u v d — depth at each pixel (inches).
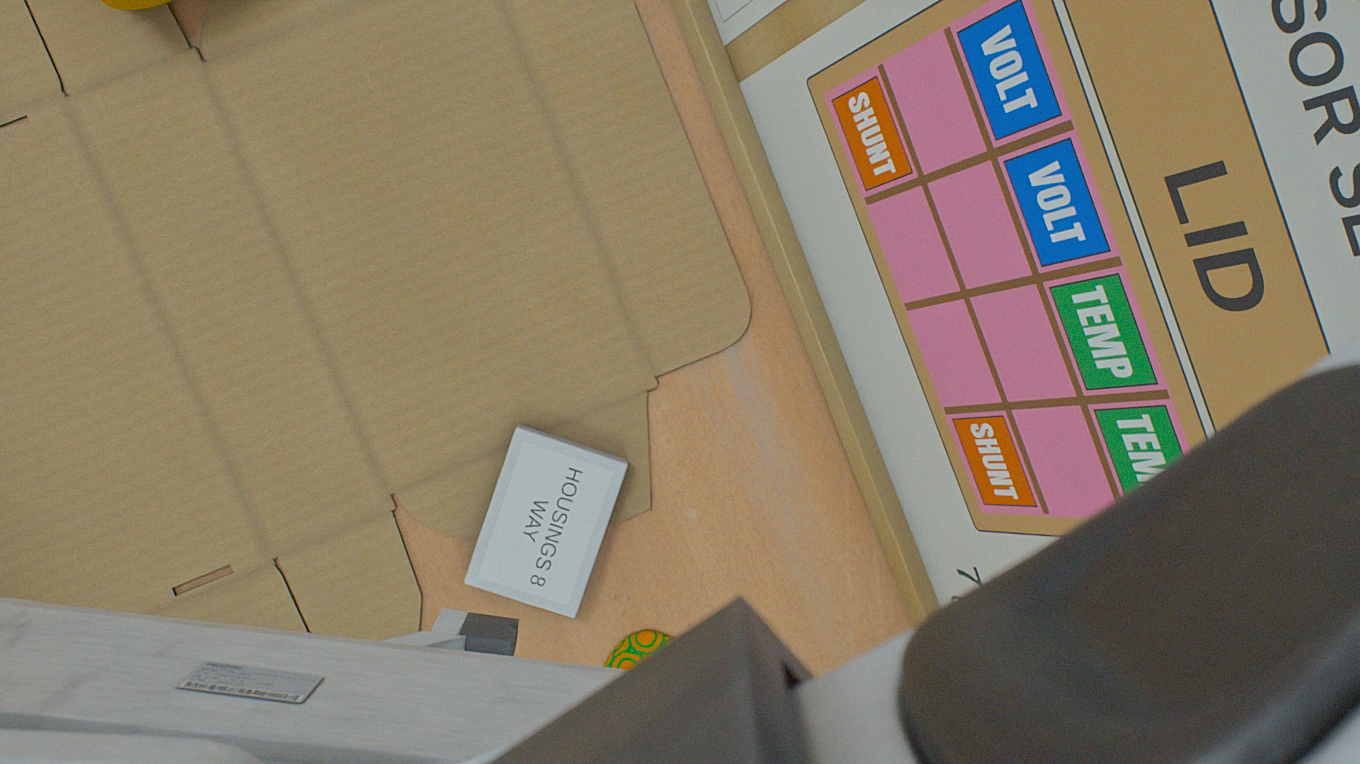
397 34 21.72
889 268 20.20
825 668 23.51
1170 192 14.68
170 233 21.70
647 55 22.11
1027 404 18.54
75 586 22.11
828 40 19.20
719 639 2.17
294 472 22.25
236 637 5.93
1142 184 15.00
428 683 5.69
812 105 20.25
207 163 21.65
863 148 19.53
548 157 22.13
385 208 21.97
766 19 20.45
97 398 21.85
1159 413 16.27
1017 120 16.38
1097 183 15.61
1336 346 13.57
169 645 5.69
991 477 20.07
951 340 19.53
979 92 16.78
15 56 21.23
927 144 18.15
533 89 22.01
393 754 4.89
